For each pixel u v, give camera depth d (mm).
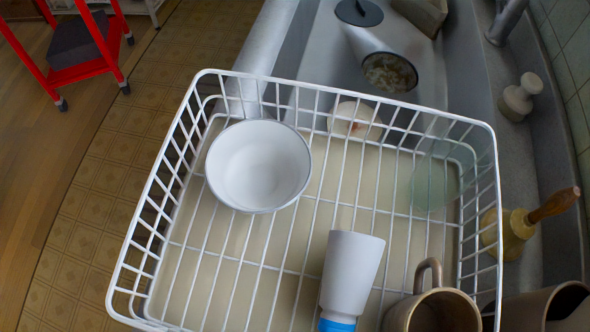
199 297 372
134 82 1556
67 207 1248
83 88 1545
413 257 398
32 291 1074
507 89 493
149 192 1280
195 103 1481
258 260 395
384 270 391
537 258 397
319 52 804
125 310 1077
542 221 418
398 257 398
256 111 497
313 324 343
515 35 575
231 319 362
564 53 426
